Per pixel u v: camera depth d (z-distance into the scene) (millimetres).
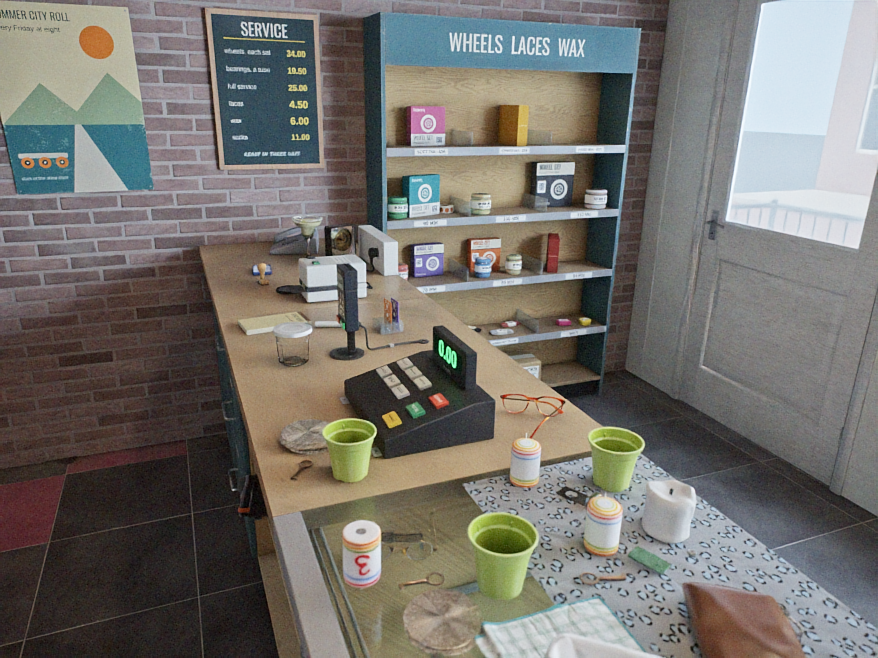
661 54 3536
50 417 2947
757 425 3217
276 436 1299
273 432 1314
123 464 2983
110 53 2604
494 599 882
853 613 872
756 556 976
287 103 2889
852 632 840
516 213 3252
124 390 3029
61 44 2537
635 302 3972
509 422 1370
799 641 824
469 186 3335
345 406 1430
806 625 850
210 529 2542
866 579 2338
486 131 3277
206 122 2812
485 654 789
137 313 2945
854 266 2673
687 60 3382
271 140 2911
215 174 2888
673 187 3570
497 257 3441
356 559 853
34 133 2593
